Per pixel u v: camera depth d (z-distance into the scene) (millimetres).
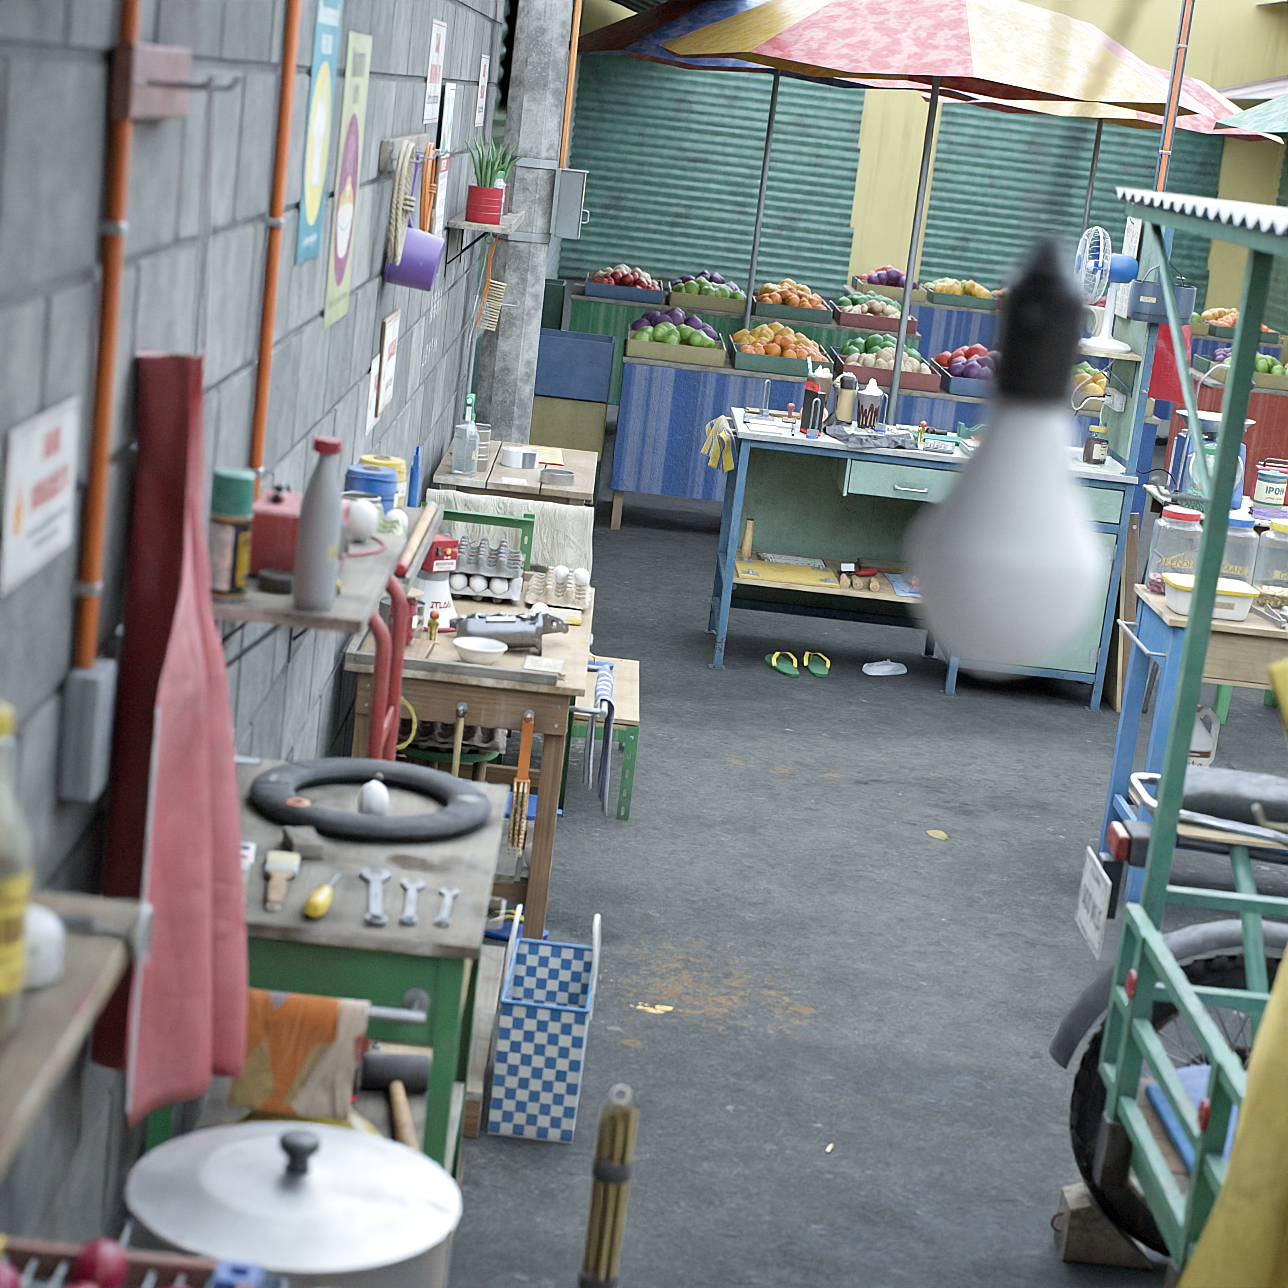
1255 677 6076
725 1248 4077
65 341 2252
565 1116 4401
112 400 2497
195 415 2626
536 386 10681
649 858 6118
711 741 7312
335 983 3031
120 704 2675
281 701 4257
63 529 2310
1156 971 3403
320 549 2891
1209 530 3515
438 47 5948
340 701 5348
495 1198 4159
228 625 3500
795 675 8267
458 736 5123
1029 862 6470
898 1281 4034
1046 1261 4169
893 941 5714
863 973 5475
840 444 8073
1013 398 969
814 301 13416
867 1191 4360
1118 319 8482
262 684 3966
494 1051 4788
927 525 992
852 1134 4598
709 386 10492
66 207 2194
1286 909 3647
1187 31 8247
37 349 2145
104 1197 3003
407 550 4341
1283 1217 2761
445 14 6068
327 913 3056
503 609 5798
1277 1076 2727
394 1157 2416
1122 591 8232
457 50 6595
